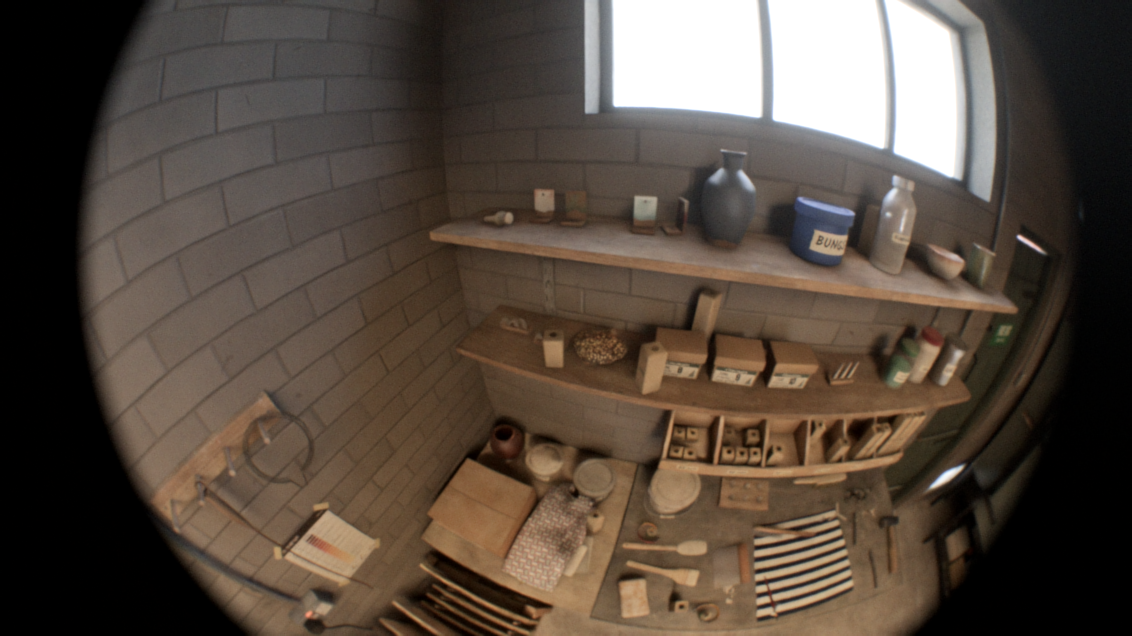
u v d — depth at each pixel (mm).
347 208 453
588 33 502
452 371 824
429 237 697
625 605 382
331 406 407
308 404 353
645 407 791
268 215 288
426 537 559
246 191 239
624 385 522
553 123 582
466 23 543
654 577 482
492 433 906
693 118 489
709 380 515
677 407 470
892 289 268
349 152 432
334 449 389
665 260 384
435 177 685
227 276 215
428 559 562
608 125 548
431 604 426
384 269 564
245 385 225
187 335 127
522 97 580
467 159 682
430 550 604
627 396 497
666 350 512
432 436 720
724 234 412
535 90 565
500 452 858
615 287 676
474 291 838
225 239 209
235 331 224
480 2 512
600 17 558
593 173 595
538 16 495
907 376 332
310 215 373
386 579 369
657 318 669
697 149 509
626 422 843
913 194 342
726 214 392
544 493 799
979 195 236
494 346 627
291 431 298
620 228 516
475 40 556
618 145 557
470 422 920
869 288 284
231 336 215
